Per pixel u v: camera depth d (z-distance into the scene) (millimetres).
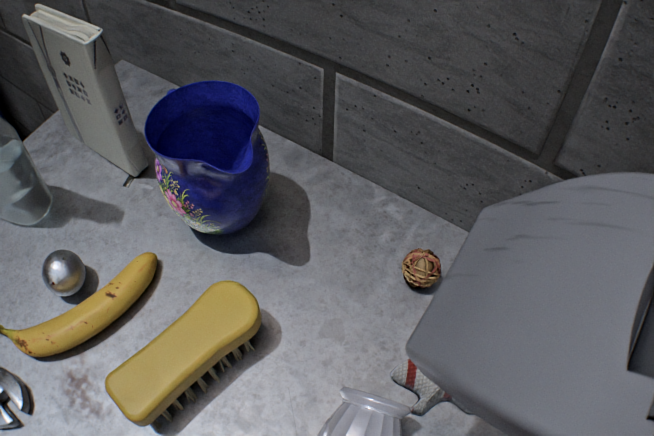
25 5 706
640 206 120
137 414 321
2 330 391
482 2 303
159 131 411
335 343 408
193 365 346
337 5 375
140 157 496
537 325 118
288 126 528
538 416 102
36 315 413
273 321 419
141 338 407
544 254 132
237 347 385
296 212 485
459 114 383
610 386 97
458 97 372
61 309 419
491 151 390
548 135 346
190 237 468
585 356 105
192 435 360
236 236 469
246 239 467
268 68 479
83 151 533
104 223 476
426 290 437
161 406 335
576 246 126
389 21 359
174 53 553
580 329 110
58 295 427
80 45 373
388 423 306
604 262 117
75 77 424
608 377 98
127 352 398
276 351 404
